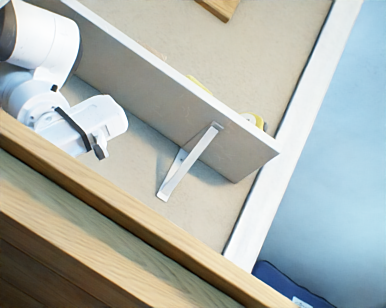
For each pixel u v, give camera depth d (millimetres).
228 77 1911
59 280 1203
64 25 1454
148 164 1752
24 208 971
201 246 1019
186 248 1010
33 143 971
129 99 1739
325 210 4028
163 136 1789
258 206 1813
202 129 1722
